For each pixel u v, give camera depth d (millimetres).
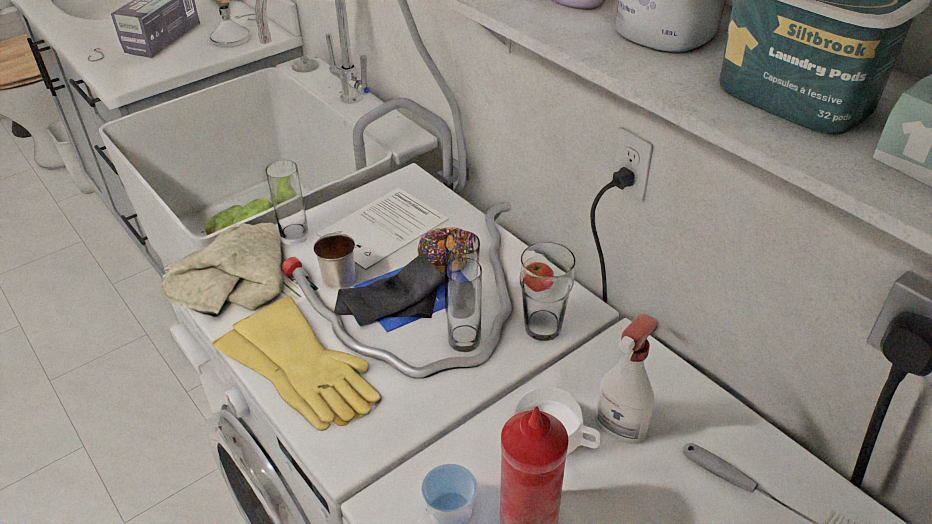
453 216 1549
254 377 1245
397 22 1737
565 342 1291
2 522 2006
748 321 1281
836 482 1085
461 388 1222
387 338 1304
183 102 1907
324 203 1588
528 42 1000
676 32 929
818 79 782
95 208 3010
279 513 1319
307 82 1949
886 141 758
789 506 1059
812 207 1090
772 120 833
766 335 1263
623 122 1313
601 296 1573
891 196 729
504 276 1415
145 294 2642
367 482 1110
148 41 2031
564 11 1047
